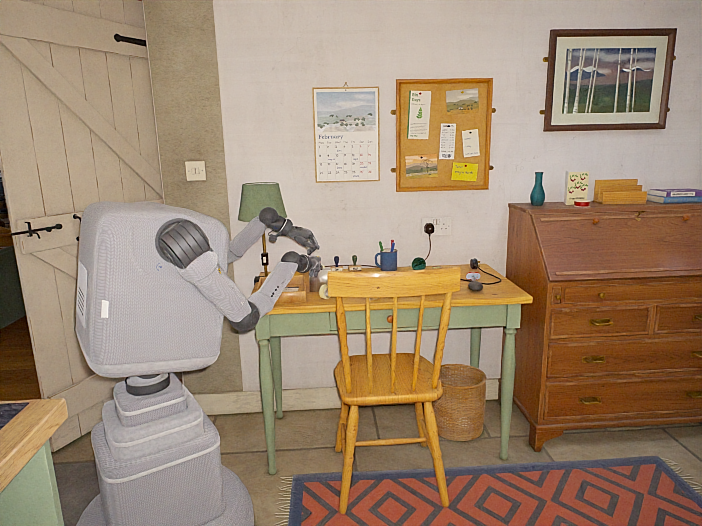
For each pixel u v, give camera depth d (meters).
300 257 1.719
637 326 2.114
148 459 1.465
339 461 2.179
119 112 2.427
